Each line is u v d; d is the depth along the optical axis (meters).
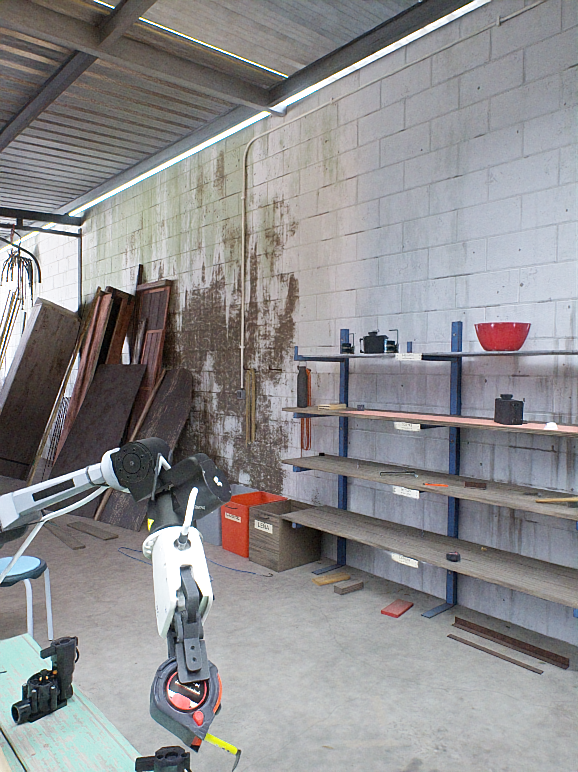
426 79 3.561
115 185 6.433
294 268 4.493
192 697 0.572
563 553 2.969
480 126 3.291
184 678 0.578
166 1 3.262
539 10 3.029
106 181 6.585
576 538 2.919
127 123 4.972
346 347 3.800
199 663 0.586
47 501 0.774
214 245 5.316
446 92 3.456
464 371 3.387
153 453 0.730
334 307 4.175
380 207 3.845
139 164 6.000
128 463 0.727
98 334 6.289
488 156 3.257
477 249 3.314
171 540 0.663
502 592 3.223
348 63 3.787
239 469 5.064
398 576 3.768
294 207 4.484
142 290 6.246
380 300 3.854
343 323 4.110
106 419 5.814
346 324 4.088
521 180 3.114
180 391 5.555
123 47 3.604
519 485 3.085
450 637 3.001
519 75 3.114
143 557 4.233
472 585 3.363
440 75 3.485
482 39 3.275
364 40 3.688
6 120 4.869
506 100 3.172
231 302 5.126
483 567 2.880
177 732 0.561
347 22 3.535
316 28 3.623
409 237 3.670
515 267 3.148
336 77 4.253
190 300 5.637
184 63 3.903
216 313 5.302
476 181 3.314
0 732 1.001
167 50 3.829
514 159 3.145
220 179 5.231
